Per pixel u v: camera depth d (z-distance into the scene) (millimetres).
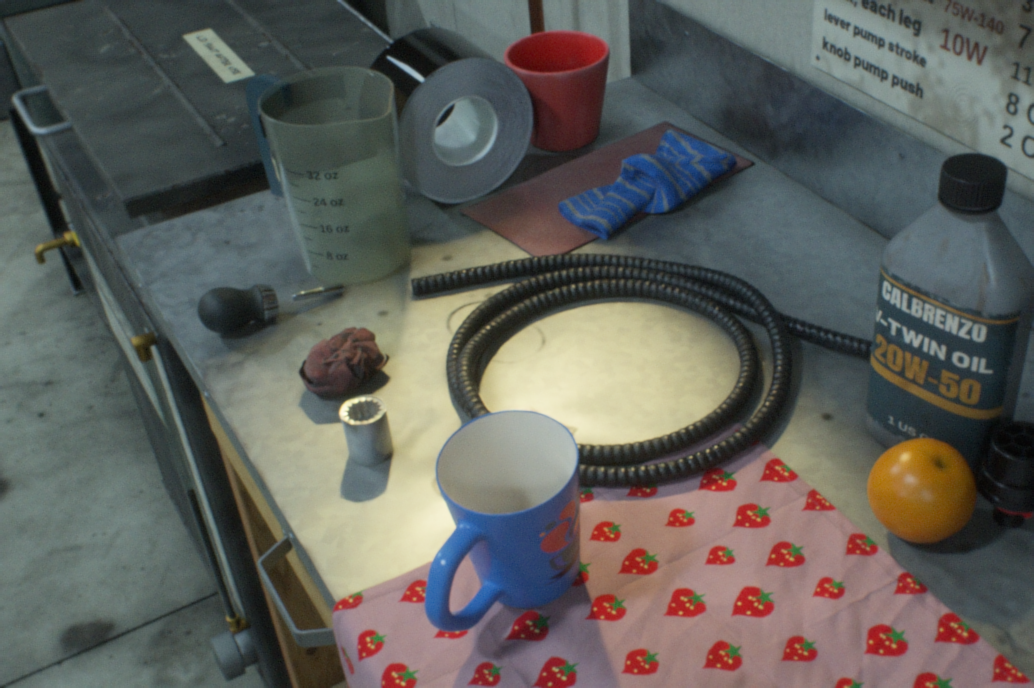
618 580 851
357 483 942
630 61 1462
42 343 2675
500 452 834
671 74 1394
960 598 825
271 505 960
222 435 1208
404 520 909
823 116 1187
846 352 1030
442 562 754
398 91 1186
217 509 1550
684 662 793
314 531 905
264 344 1089
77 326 2719
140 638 2016
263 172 1354
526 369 1042
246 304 1088
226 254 1209
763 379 1015
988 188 788
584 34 1340
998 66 981
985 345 827
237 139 1385
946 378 860
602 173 1290
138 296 1458
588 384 1022
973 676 774
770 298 1105
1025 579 835
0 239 3024
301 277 1170
